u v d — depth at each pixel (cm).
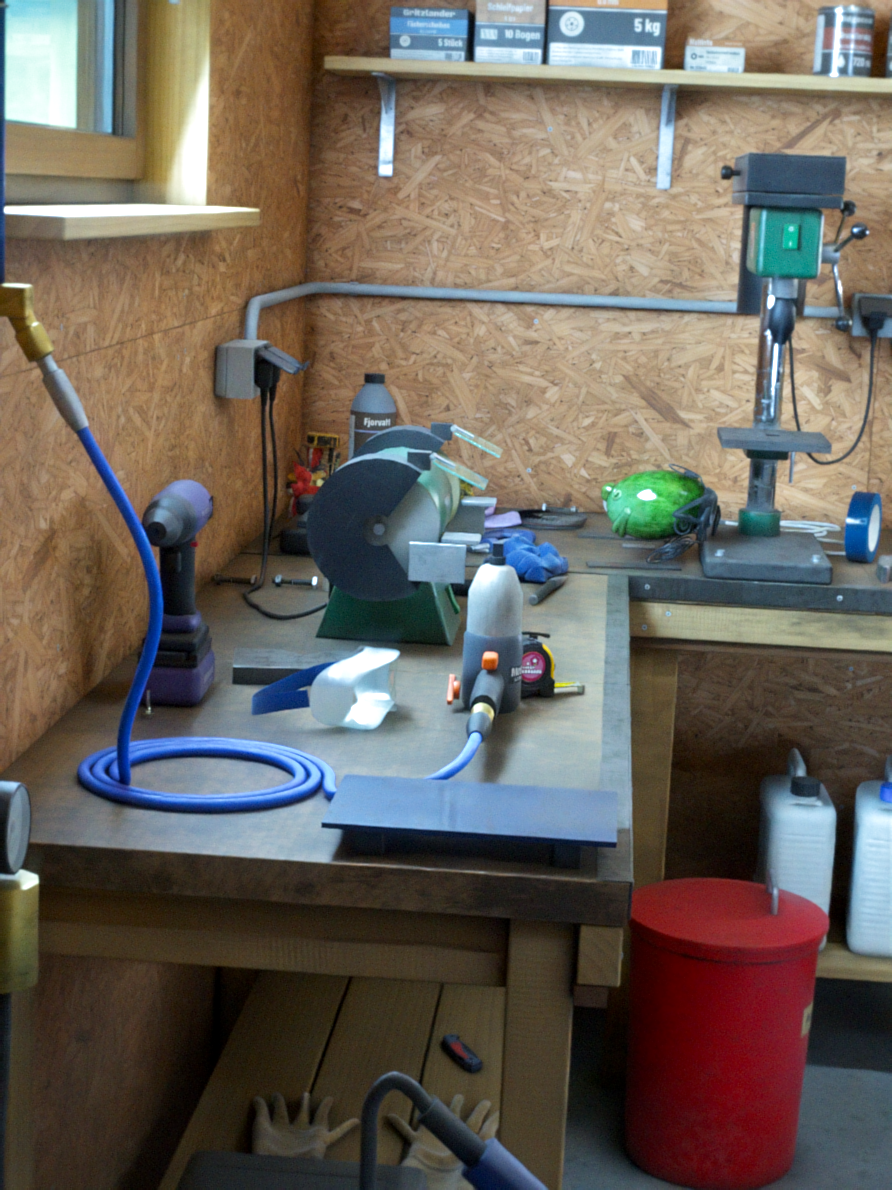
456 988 334.1
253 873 185.0
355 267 391.4
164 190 292.8
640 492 338.9
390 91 384.3
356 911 189.1
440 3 381.2
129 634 261.1
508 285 389.6
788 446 328.7
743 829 405.2
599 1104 345.8
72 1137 247.1
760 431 342.2
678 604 331.8
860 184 381.0
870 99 378.1
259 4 325.7
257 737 224.6
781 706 400.1
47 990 231.3
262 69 331.9
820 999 396.1
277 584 308.3
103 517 243.9
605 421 392.8
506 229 387.8
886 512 391.6
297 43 365.3
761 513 352.5
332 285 389.2
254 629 278.7
